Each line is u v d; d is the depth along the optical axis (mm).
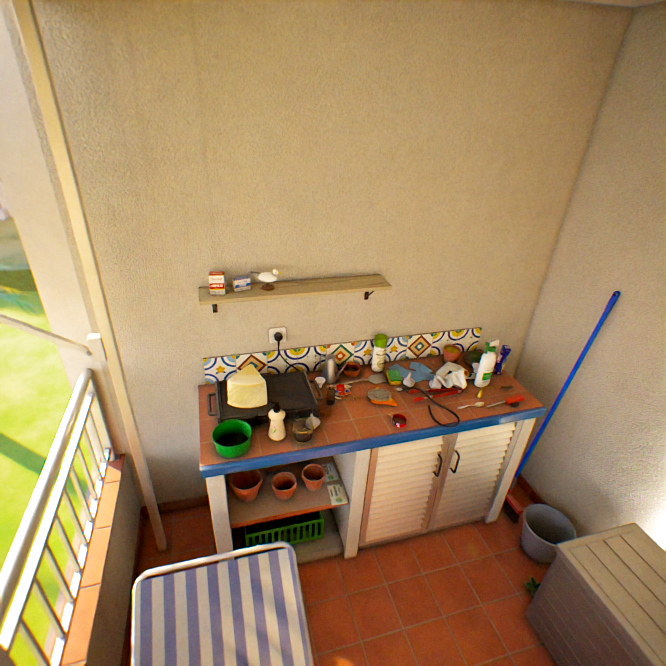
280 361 2076
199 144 1522
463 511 2265
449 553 2226
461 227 1988
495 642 1863
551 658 1820
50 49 1288
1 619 971
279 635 1429
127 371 1889
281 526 2235
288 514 1901
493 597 2033
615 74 1798
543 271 2260
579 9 1649
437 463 1984
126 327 1787
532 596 2044
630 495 1915
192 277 1758
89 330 1750
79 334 1747
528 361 2472
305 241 1814
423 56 1578
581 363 2106
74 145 1422
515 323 2395
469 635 1883
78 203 1291
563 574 1687
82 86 1351
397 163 1754
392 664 1775
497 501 2302
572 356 2156
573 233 2078
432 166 1801
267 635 1425
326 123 1603
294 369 2123
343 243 1866
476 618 1947
